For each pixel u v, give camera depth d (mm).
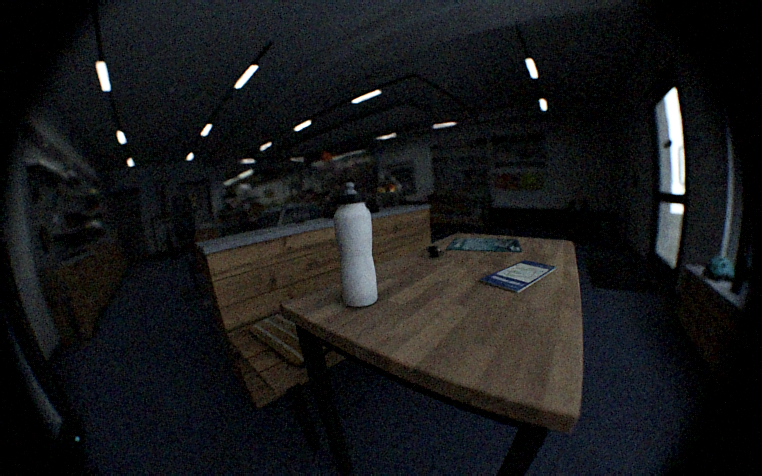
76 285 1300
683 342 782
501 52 2385
